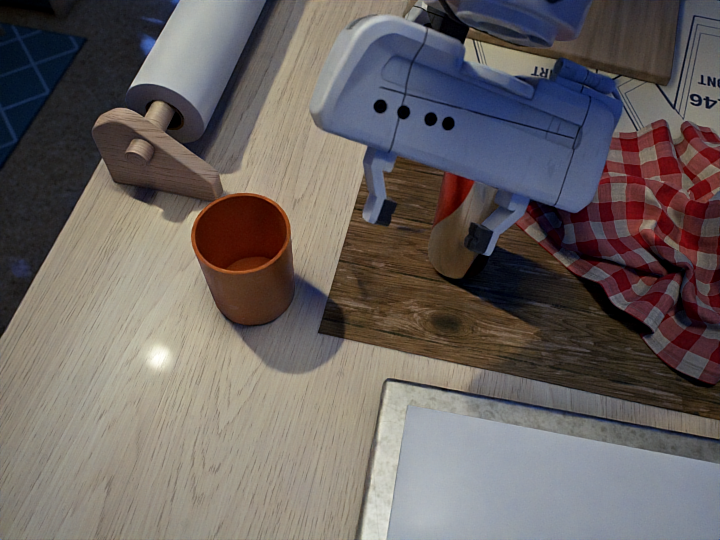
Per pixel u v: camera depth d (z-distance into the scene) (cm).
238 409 53.2
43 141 184.1
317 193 64.8
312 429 52.5
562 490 48.5
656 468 49.5
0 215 170.7
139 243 61.1
